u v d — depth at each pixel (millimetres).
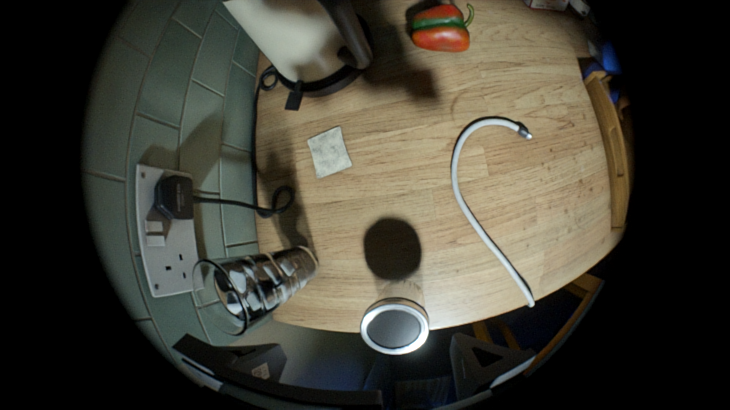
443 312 239
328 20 237
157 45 169
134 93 143
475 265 242
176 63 208
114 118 114
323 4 158
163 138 190
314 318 285
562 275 187
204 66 264
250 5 174
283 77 358
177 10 188
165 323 110
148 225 139
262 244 332
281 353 82
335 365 436
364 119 322
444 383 653
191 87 239
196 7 227
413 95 308
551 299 740
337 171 316
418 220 276
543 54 255
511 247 231
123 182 125
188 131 233
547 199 226
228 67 320
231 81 328
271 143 360
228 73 322
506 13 286
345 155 316
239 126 342
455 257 253
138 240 127
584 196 200
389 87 321
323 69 298
